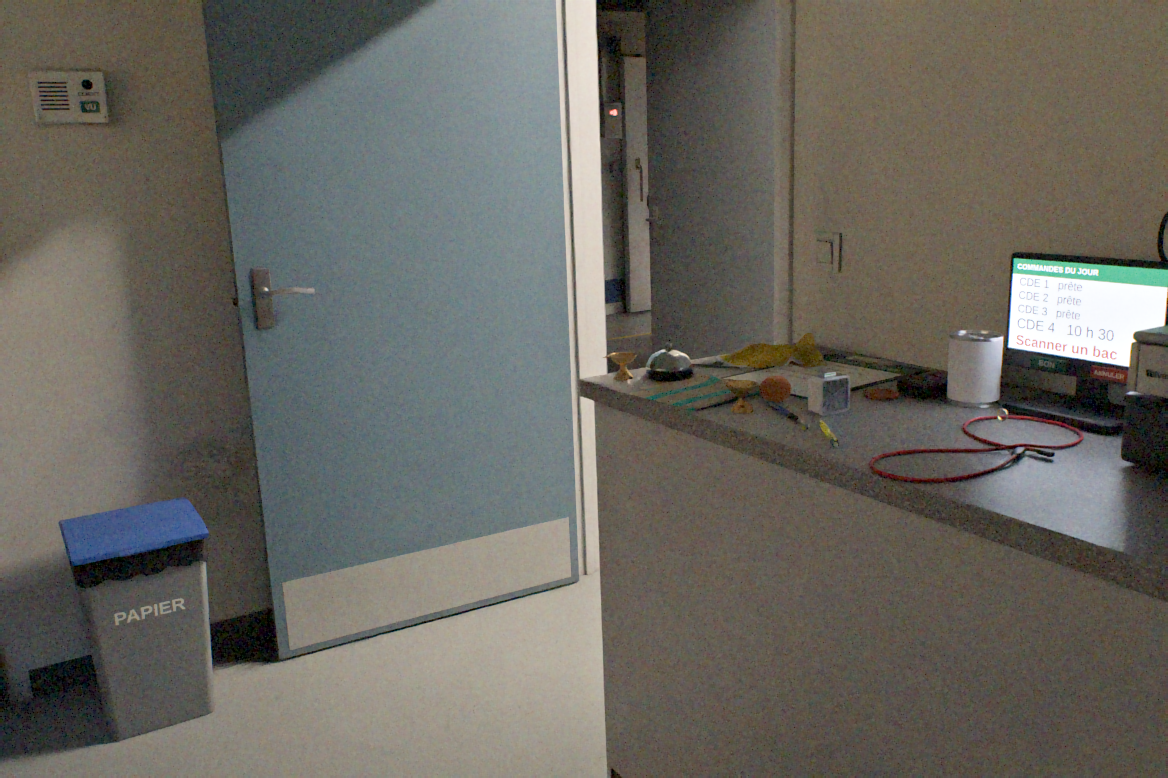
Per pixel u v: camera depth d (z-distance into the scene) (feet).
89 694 8.650
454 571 9.788
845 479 4.385
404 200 8.883
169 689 8.036
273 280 8.449
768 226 13.507
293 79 8.241
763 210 13.550
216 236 8.758
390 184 8.795
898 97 6.121
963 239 5.872
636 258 27.894
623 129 27.100
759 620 5.213
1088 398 4.985
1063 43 5.176
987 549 3.916
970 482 4.084
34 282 8.092
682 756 6.050
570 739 7.726
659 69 15.191
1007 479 4.104
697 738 5.880
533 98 9.315
